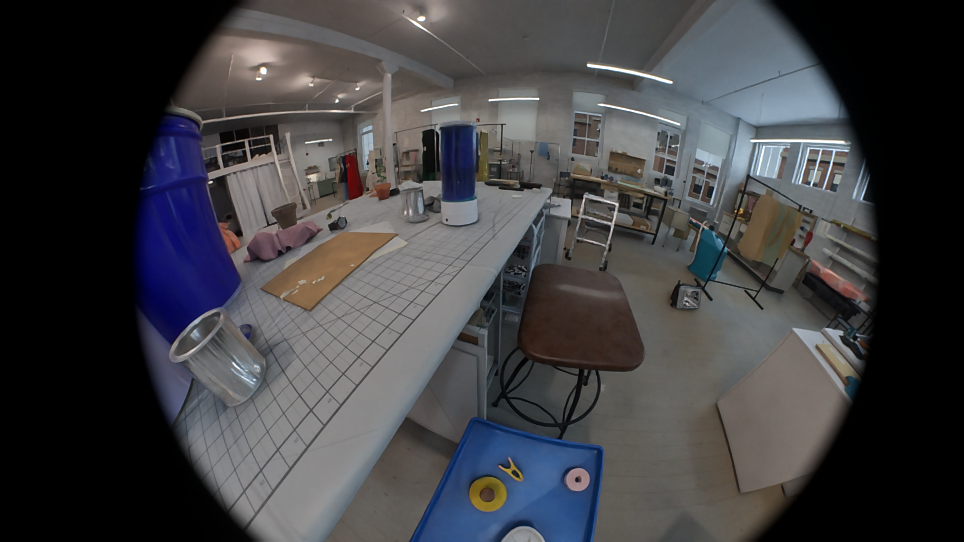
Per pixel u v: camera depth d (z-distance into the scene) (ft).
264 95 6.434
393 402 0.423
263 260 0.987
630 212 16.428
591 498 0.563
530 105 16.897
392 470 1.700
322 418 0.314
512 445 0.890
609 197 17.305
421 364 0.551
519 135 18.925
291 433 0.237
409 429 2.358
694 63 5.902
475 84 16.869
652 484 1.413
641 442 2.082
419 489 1.549
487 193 2.876
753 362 2.661
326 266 0.964
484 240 1.376
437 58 11.527
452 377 1.517
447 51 10.550
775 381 1.096
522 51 10.919
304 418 0.290
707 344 3.634
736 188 12.301
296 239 1.236
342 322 0.641
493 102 17.575
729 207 13.585
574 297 1.996
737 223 8.618
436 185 3.660
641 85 11.021
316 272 0.896
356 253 1.121
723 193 13.160
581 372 1.879
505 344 4.175
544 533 0.426
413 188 1.914
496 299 2.484
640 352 1.346
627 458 1.905
